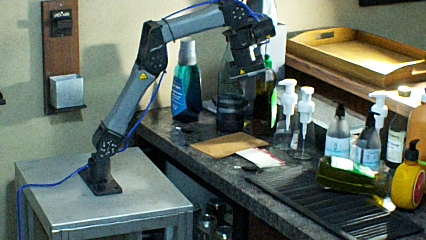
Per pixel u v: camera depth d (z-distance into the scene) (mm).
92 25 2793
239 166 2523
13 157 2793
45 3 2677
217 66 3066
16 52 2697
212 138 2740
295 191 2368
